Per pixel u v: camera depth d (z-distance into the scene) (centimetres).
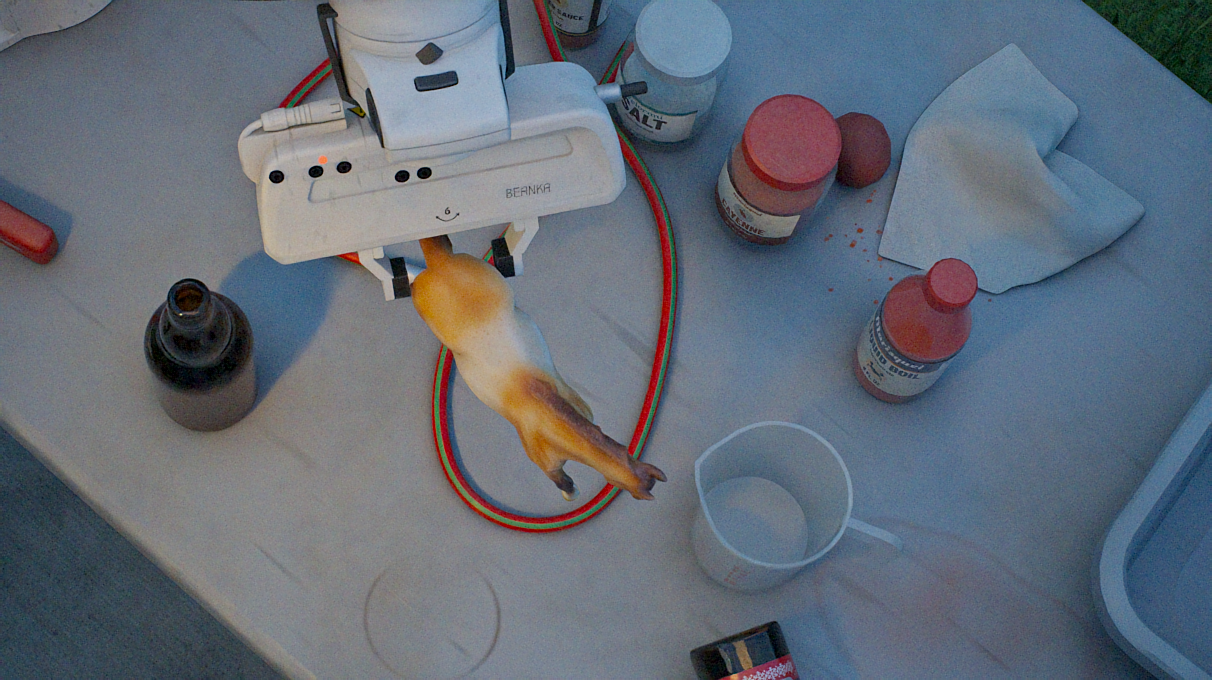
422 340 151.1
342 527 146.4
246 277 151.2
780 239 153.1
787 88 160.1
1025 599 149.7
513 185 122.2
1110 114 162.3
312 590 144.8
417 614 145.1
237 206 152.8
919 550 150.1
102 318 149.2
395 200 121.0
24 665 213.6
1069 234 155.4
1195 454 142.1
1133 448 154.1
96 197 151.9
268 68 156.3
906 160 158.8
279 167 118.0
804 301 154.9
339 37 114.2
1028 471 152.7
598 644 145.7
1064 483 152.7
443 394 149.0
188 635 216.4
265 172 118.3
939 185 158.6
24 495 219.1
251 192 153.2
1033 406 154.3
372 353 150.4
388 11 111.1
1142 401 155.3
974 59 162.5
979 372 154.6
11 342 147.9
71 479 146.0
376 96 111.4
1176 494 151.6
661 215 154.8
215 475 146.6
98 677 214.1
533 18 159.7
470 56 112.8
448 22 111.7
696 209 156.3
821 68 160.9
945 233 157.5
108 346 148.6
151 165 153.1
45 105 153.7
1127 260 158.6
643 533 148.4
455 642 144.8
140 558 218.4
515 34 159.2
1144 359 156.3
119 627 215.9
